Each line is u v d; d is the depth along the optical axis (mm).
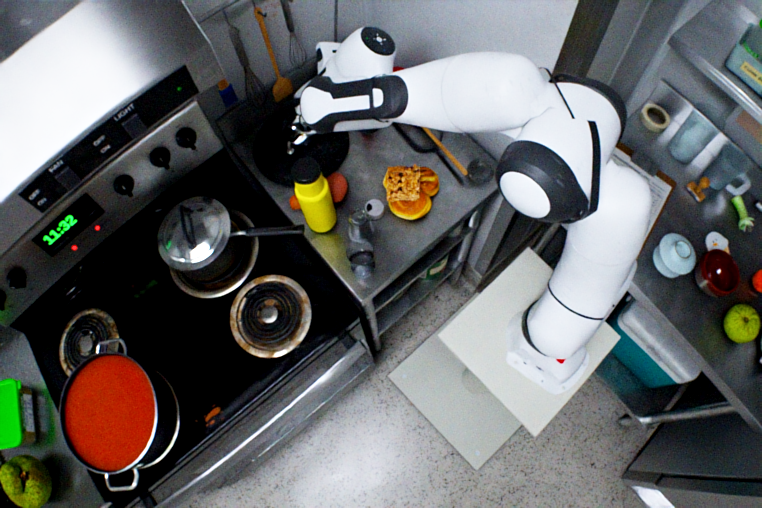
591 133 482
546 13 741
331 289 1048
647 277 1048
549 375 988
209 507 1639
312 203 955
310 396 1015
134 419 826
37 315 984
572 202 484
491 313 1089
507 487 1662
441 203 1129
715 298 1020
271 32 1042
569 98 507
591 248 560
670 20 996
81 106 425
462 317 1087
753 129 1033
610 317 1594
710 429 1250
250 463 1491
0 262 812
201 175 1114
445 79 554
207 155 1066
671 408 1748
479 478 1681
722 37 825
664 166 1175
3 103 382
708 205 1125
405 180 1075
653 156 1188
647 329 1356
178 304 1039
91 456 792
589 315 661
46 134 413
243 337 1013
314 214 1002
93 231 959
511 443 1730
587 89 515
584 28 695
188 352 993
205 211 987
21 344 986
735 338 930
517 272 1128
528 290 1110
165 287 1056
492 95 506
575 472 1671
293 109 967
